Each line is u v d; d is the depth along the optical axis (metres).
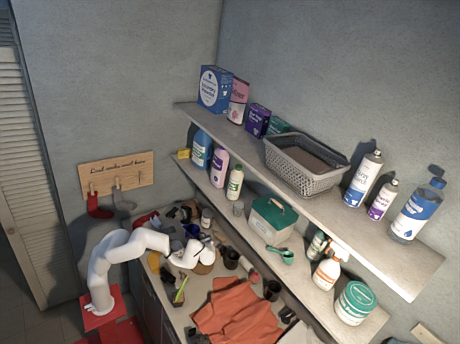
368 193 0.999
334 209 0.954
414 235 0.827
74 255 1.769
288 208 1.252
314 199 0.986
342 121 1.024
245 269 1.659
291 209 1.249
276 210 1.226
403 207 0.836
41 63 1.119
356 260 1.102
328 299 1.044
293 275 1.116
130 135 1.543
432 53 0.751
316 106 1.105
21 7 0.991
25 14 1.008
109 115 1.409
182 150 1.725
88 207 1.603
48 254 1.833
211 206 1.976
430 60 0.758
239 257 1.613
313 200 0.980
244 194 1.535
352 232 0.864
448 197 0.793
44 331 1.972
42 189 1.569
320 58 1.042
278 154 1.023
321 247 1.129
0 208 1.484
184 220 1.884
